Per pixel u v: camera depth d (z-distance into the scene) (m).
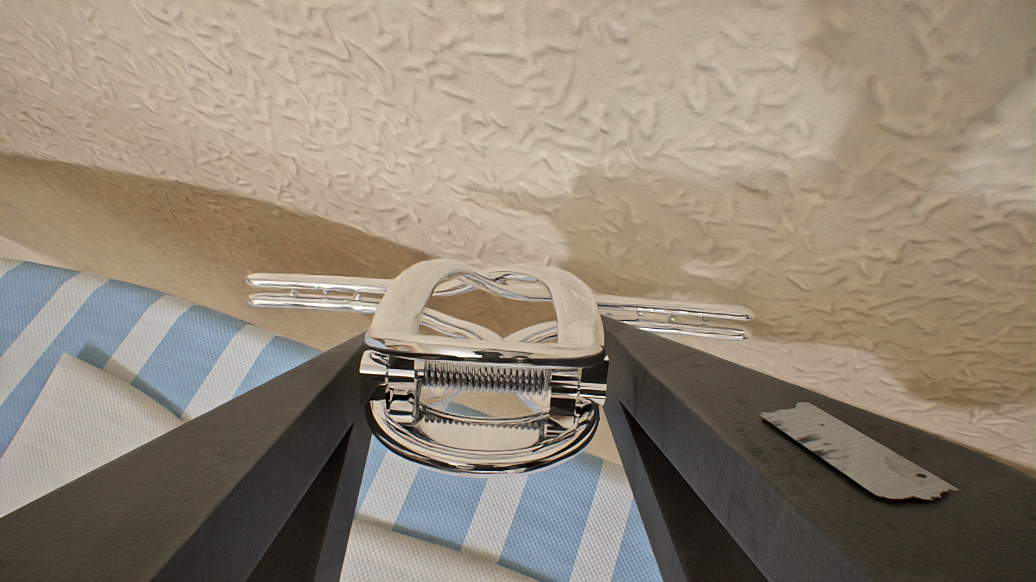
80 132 0.288
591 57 0.146
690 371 0.070
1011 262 0.152
